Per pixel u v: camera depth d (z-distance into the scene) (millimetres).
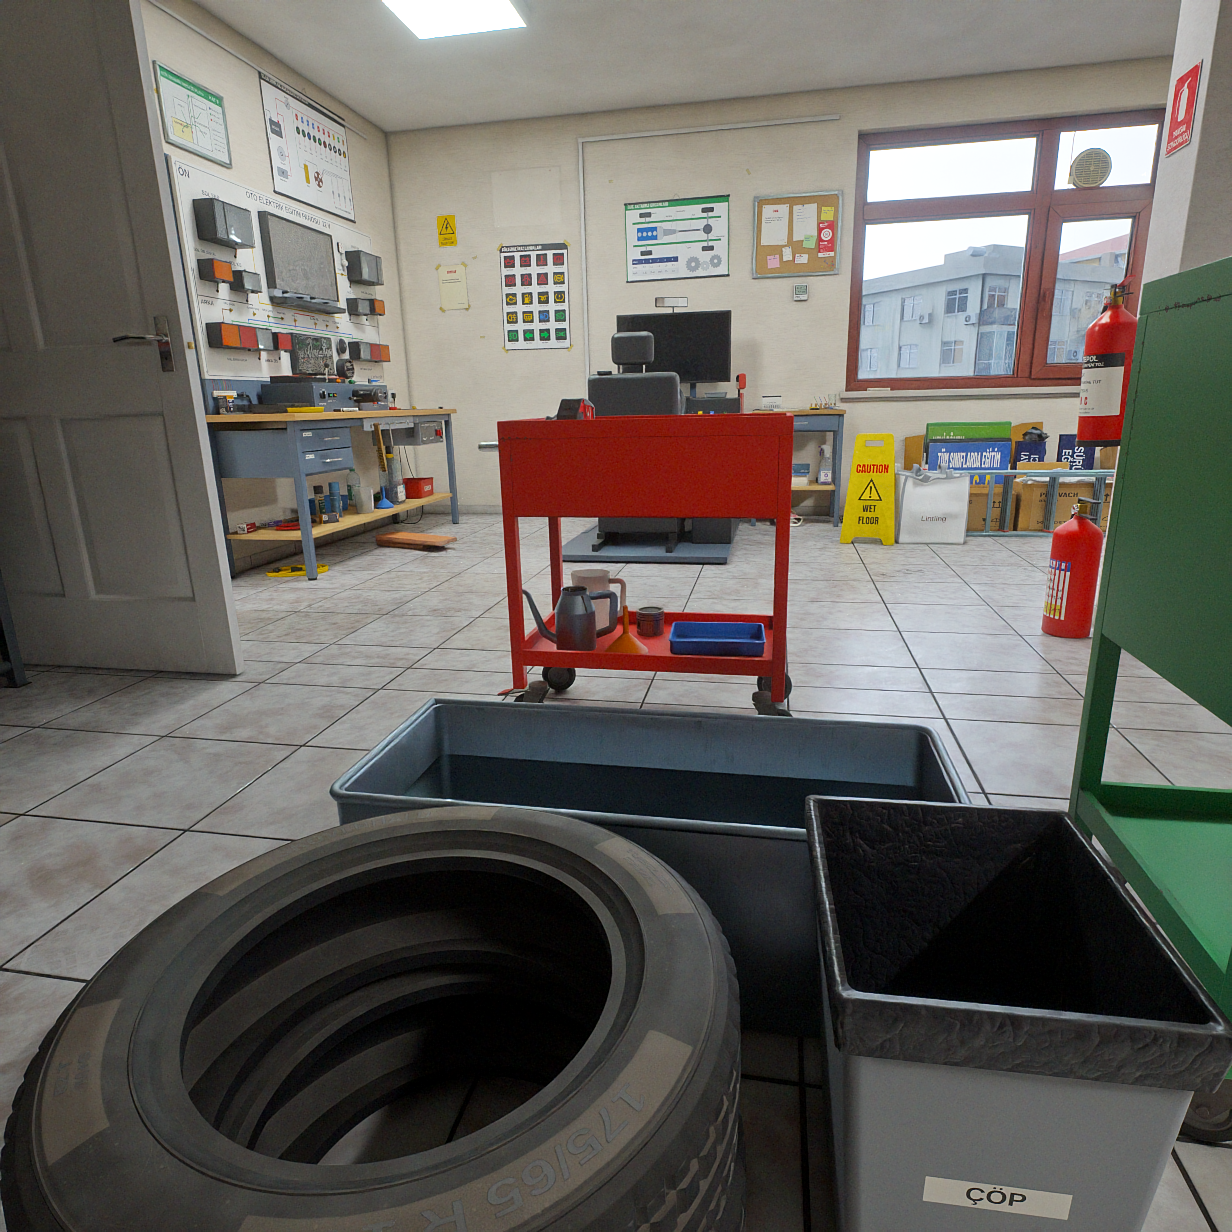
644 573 3789
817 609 3072
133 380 2248
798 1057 988
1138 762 1746
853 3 3779
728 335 5082
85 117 2076
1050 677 2280
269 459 3719
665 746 1314
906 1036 572
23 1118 538
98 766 1847
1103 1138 584
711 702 2151
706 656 1806
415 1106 929
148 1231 453
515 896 965
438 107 4970
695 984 635
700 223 5155
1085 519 2580
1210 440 842
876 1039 578
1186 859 1043
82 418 2326
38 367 2297
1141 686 2194
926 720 1999
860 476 4409
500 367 5674
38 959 1196
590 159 5193
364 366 5068
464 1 3547
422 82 4582
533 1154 492
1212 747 1811
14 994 1125
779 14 3871
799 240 5066
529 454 1753
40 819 1611
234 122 3913
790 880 958
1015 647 2556
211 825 1572
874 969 887
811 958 981
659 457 1698
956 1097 594
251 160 4046
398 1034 1000
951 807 839
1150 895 946
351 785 1102
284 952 884
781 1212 799
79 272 2196
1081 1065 557
